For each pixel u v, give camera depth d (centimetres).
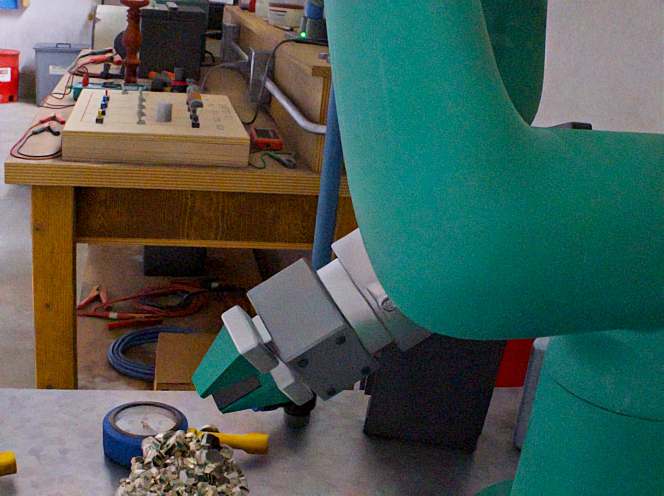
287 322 46.5
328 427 63.2
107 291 250.6
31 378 237.6
